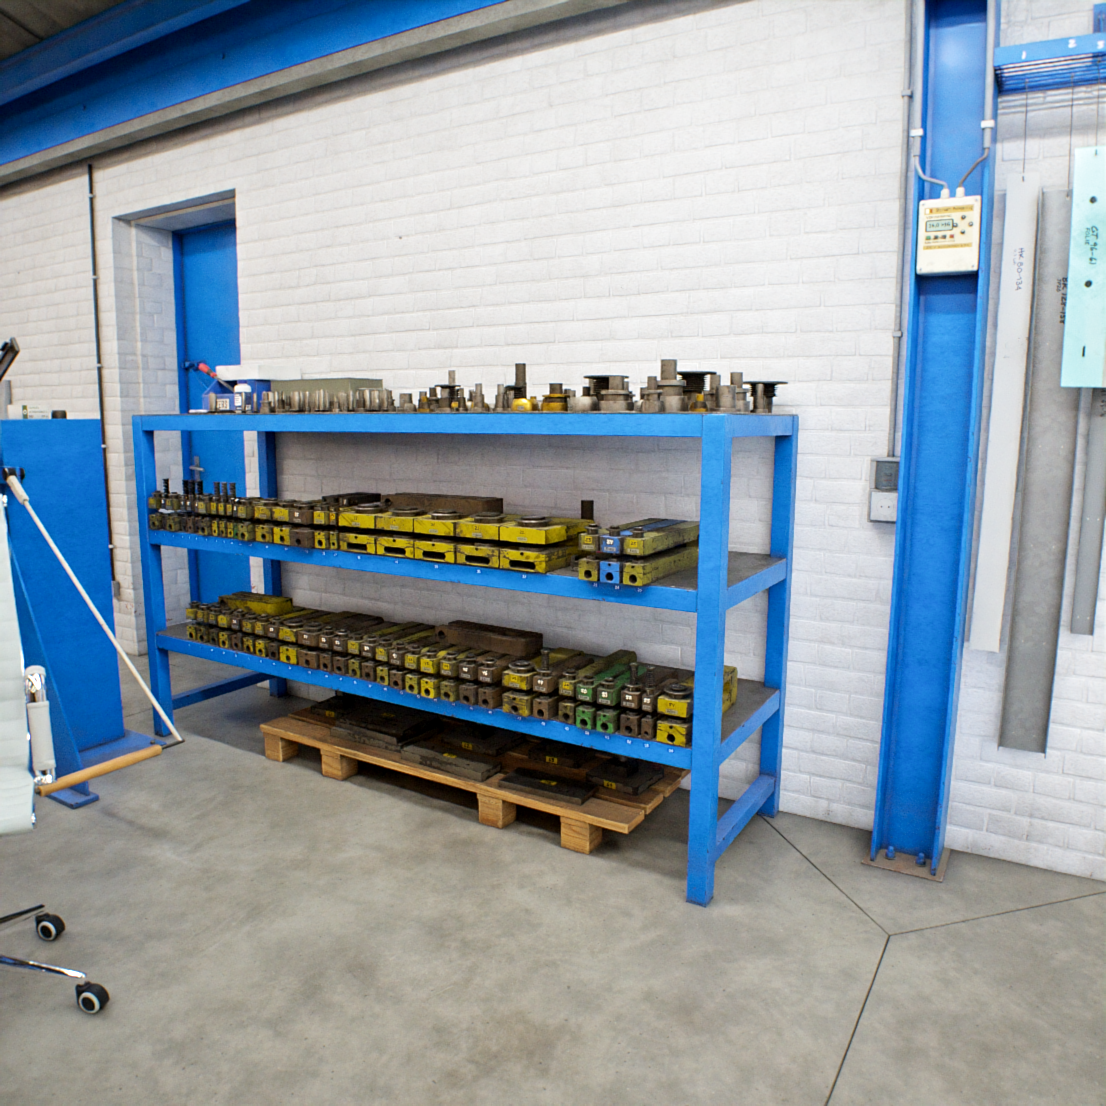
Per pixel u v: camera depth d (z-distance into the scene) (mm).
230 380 3684
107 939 2147
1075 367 2180
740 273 2754
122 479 4637
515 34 3048
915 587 2499
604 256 2991
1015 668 2452
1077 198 2126
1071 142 2231
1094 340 2150
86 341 4650
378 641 2899
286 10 3325
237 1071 1710
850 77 2499
